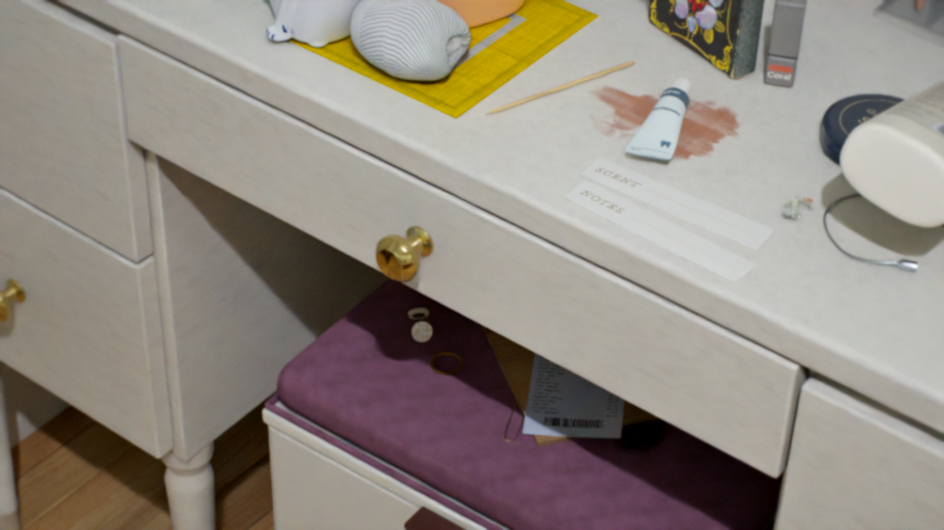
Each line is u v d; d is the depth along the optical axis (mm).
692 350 1112
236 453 2021
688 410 1140
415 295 1527
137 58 1311
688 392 1132
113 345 1526
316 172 1250
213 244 1494
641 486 1371
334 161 1232
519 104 1211
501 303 1199
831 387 1071
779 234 1115
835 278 1085
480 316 1218
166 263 1456
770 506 1376
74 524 1938
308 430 1460
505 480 1374
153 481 1987
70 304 1536
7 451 1855
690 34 1256
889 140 1033
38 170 1464
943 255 1104
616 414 1417
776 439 1106
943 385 1019
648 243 1106
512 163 1162
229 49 1251
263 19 1280
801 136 1192
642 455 1395
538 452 1395
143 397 1537
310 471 1485
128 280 1462
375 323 1500
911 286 1082
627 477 1377
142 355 1505
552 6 1300
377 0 1218
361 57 1246
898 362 1032
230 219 1499
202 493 1639
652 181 1150
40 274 1542
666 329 1117
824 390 1069
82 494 1970
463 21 1219
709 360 1108
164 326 1502
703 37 1246
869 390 1041
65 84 1382
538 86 1227
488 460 1387
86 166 1419
